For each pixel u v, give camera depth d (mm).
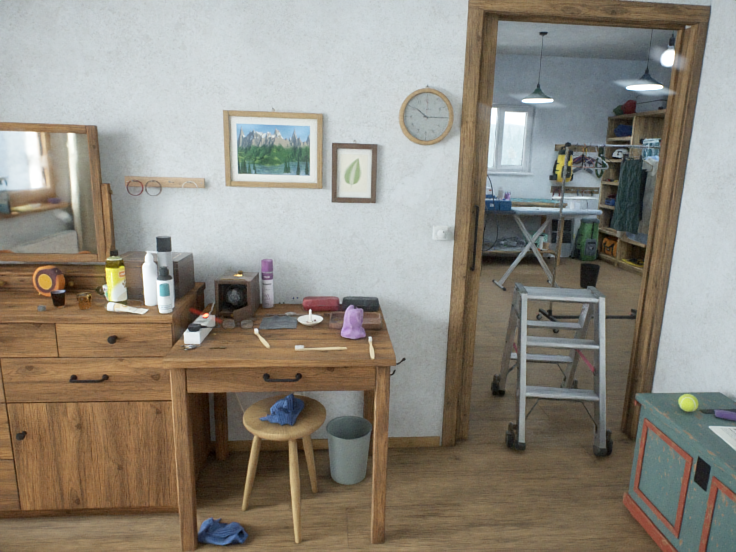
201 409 2304
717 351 2212
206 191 2255
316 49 2168
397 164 2303
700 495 1739
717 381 2211
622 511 2177
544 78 7257
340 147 2245
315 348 1824
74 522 2018
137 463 1968
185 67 2139
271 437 1858
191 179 2223
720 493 1650
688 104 2346
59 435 1916
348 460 2257
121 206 2237
